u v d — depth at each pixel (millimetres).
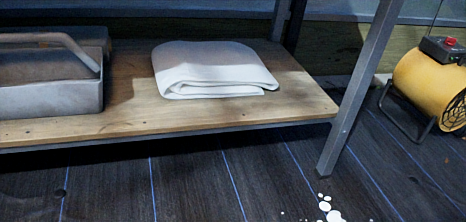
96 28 982
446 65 1260
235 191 1007
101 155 1050
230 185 1023
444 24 1746
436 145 1352
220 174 1055
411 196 1090
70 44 790
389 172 1174
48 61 899
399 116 1497
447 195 1116
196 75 932
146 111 876
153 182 992
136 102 902
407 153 1279
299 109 986
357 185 1099
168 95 926
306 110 987
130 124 825
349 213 996
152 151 1097
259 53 1262
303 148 1216
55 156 1017
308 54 1596
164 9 1244
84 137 776
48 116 799
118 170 1010
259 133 1253
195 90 943
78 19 1173
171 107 906
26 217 834
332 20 1509
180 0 2347
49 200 886
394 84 1458
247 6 2464
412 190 1114
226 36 1402
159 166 1048
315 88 1103
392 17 769
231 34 1403
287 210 976
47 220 837
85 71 949
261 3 2574
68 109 803
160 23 1278
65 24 1168
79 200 901
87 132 780
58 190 911
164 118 863
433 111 1261
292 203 1000
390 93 1664
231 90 978
